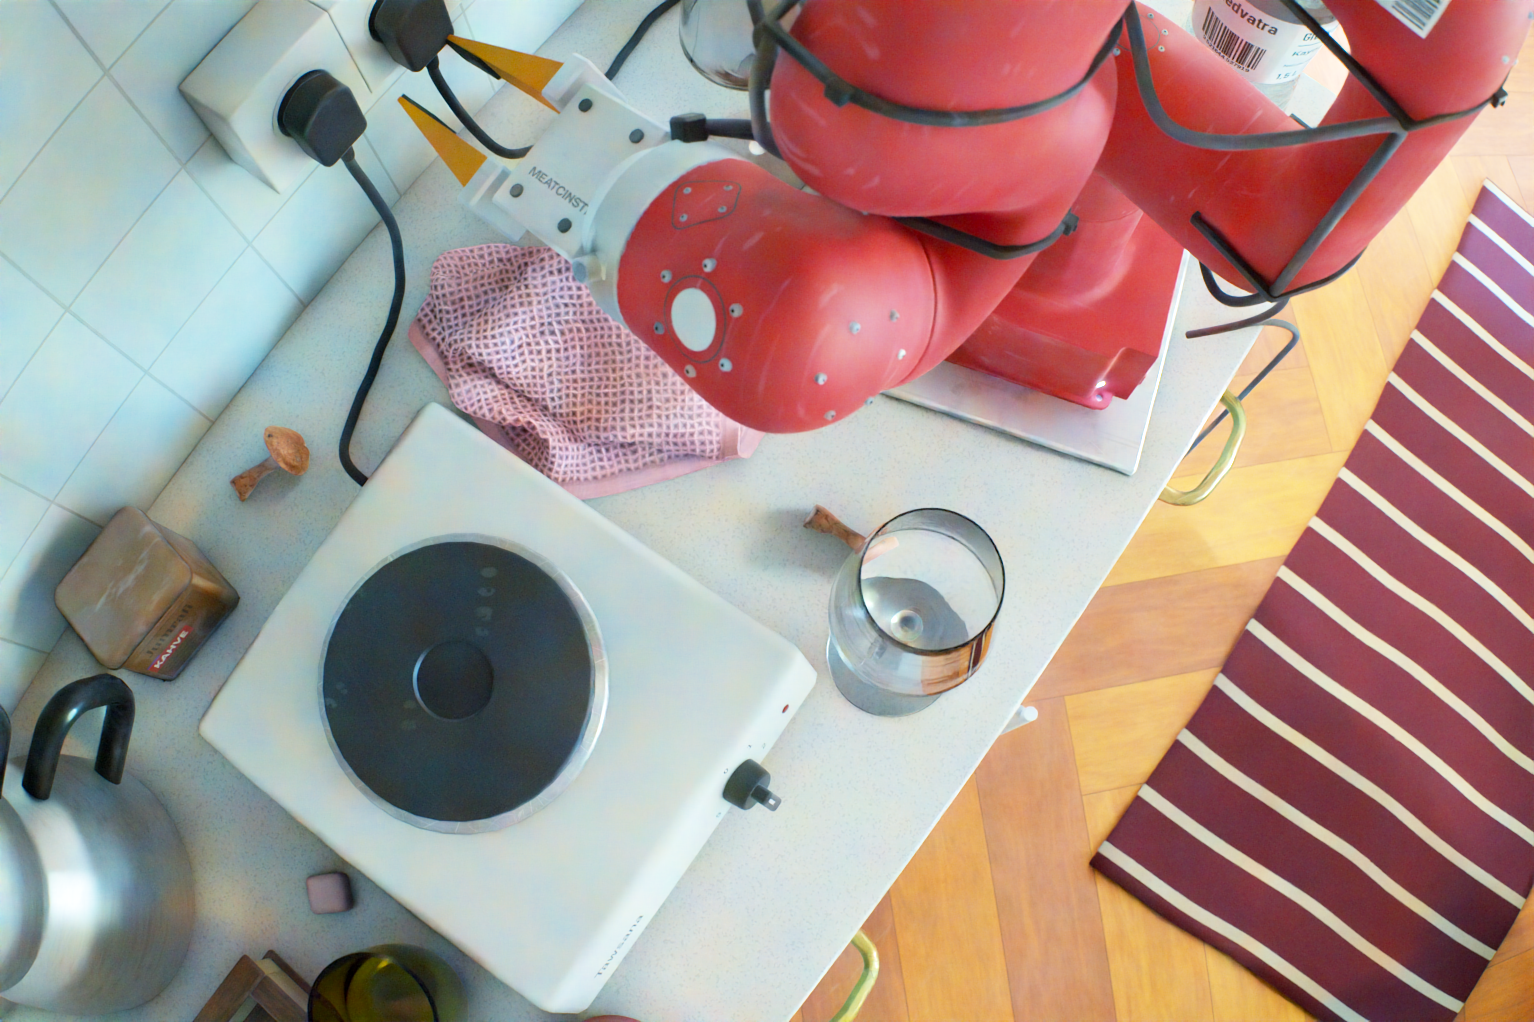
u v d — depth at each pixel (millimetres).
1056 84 336
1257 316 690
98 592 658
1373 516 1634
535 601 668
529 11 802
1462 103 342
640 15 849
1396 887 1505
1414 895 1501
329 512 761
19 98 462
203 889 701
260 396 782
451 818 639
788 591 743
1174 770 1555
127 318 636
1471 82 330
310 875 704
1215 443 1675
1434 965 1470
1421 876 1507
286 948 692
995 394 761
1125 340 689
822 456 763
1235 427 856
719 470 762
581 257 432
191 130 591
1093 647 1608
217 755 723
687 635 673
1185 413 766
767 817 710
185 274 661
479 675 660
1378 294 1729
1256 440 1675
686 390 743
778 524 753
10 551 646
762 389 401
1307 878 1515
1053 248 637
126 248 600
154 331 665
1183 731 1568
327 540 692
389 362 786
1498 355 1696
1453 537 1627
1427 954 1476
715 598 680
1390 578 1614
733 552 749
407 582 672
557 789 650
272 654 674
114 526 668
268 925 696
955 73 324
